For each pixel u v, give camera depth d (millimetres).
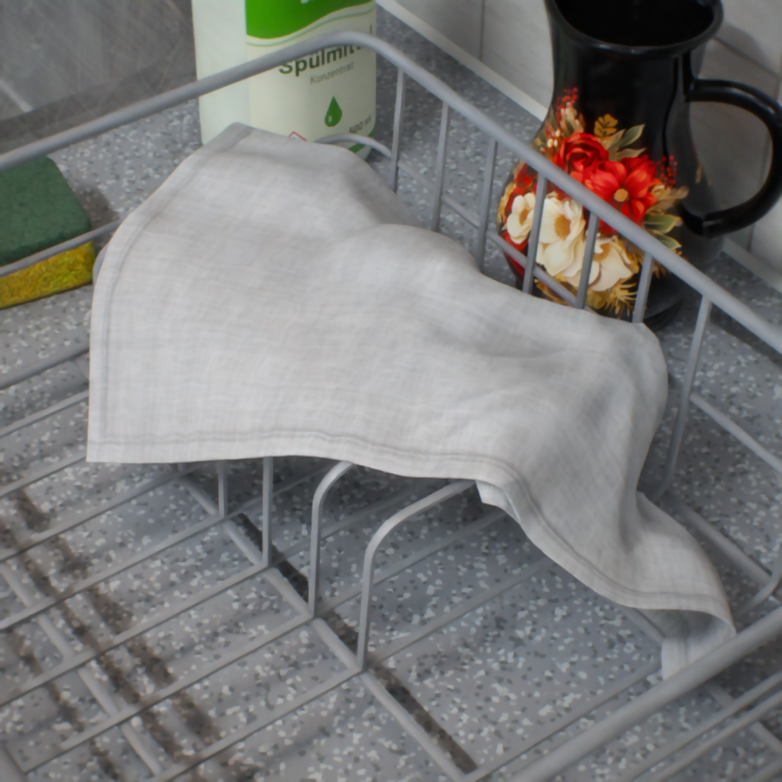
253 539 705
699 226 757
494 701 647
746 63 782
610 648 665
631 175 737
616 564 612
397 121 751
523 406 602
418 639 640
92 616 675
